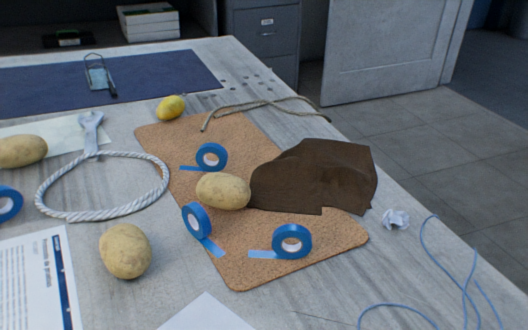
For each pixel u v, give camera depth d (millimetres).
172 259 742
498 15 4437
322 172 909
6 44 2641
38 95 1204
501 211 2276
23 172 931
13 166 919
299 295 688
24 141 919
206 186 811
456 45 3348
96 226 804
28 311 660
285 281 709
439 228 819
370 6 2877
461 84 3502
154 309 663
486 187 2434
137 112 1151
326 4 3645
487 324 660
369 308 669
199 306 667
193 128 1082
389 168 2558
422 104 3219
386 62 3156
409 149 2728
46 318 650
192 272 720
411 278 722
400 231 810
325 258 745
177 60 1431
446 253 769
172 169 941
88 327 639
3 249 756
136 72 1346
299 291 694
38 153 933
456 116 3079
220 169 929
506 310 681
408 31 3084
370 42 3020
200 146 918
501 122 3019
